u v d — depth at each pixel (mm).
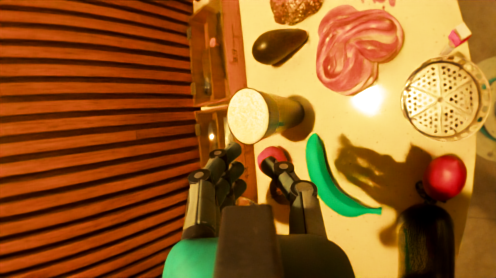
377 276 269
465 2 535
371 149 280
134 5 469
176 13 567
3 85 265
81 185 387
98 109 411
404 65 232
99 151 410
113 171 430
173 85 559
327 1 302
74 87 372
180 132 571
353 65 247
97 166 416
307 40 341
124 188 446
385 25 216
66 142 359
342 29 255
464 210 178
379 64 258
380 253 268
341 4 285
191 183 107
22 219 281
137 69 481
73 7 359
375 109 270
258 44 343
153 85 514
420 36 209
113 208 423
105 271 386
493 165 526
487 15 473
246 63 461
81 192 374
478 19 510
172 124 569
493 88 454
